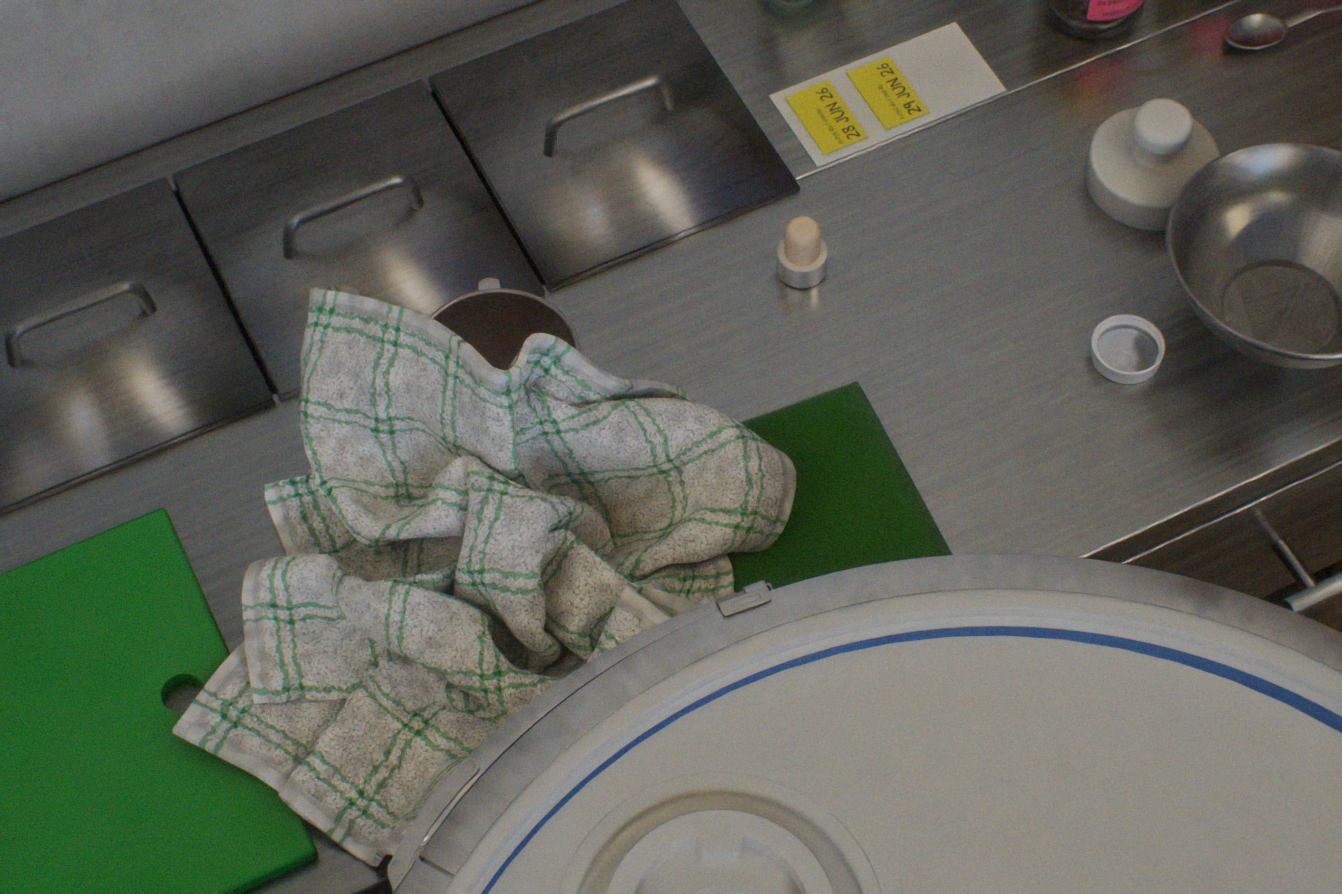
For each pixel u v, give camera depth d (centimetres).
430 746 119.9
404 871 102.6
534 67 144.2
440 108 145.6
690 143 140.8
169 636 122.9
